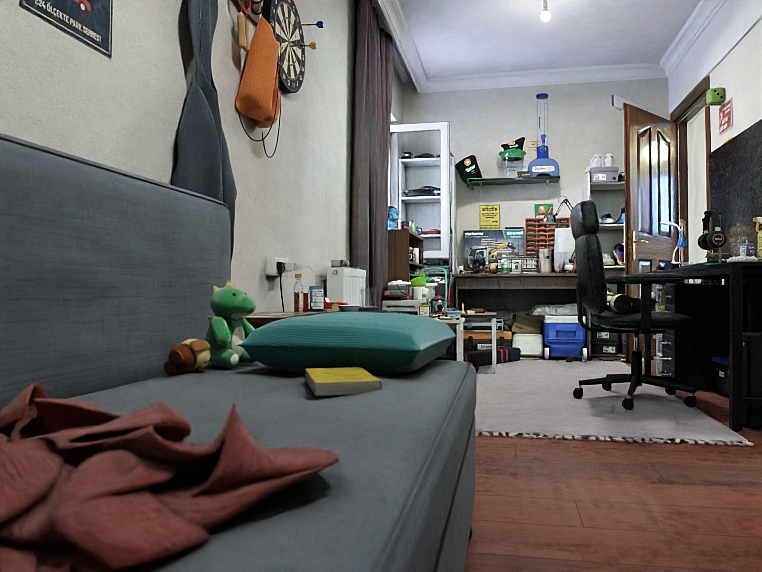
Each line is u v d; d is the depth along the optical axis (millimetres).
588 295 2997
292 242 2771
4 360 894
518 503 1613
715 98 3955
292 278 2770
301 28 2785
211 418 839
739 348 2383
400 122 5650
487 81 5579
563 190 5469
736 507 1555
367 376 1023
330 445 654
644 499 1630
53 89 1289
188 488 462
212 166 1746
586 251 2943
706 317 3398
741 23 3599
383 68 4408
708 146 4279
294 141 2799
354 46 3923
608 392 3298
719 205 3842
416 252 5080
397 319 1211
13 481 420
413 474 604
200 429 762
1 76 1150
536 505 1596
